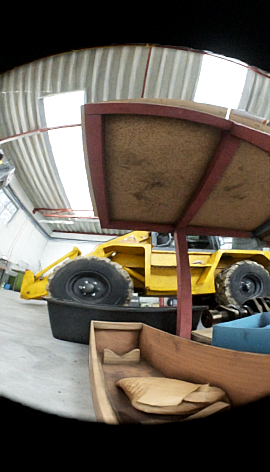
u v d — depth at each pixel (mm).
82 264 1643
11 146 2787
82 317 596
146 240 2402
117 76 1104
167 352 279
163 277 1829
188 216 682
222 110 229
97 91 1567
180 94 1586
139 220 809
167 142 372
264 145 169
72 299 1390
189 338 440
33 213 5795
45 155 3454
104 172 483
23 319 745
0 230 3867
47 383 101
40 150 3156
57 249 7239
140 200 656
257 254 2012
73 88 1344
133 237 2135
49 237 7487
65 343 481
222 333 261
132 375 223
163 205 680
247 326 312
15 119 1842
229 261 2154
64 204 5847
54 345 417
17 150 2967
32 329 574
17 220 4764
